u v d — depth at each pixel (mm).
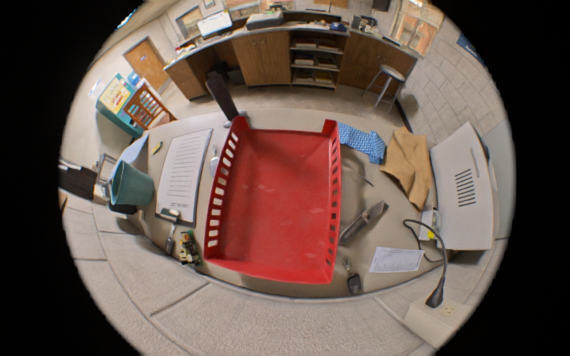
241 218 275
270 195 287
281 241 257
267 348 67
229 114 317
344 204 275
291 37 919
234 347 56
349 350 50
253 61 1078
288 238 258
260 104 1430
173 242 257
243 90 1561
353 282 210
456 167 161
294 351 64
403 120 1276
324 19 751
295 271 222
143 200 266
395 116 1318
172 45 1380
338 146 249
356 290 201
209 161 327
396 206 262
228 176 295
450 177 188
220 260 213
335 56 1181
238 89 1583
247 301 182
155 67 1388
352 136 321
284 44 860
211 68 1376
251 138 334
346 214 269
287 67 1162
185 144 351
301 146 318
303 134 328
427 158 258
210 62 1286
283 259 245
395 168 273
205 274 242
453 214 159
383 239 242
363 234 252
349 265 228
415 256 210
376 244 241
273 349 66
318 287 223
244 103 1461
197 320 83
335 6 872
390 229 247
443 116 555
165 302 81
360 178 290
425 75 585
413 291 134
